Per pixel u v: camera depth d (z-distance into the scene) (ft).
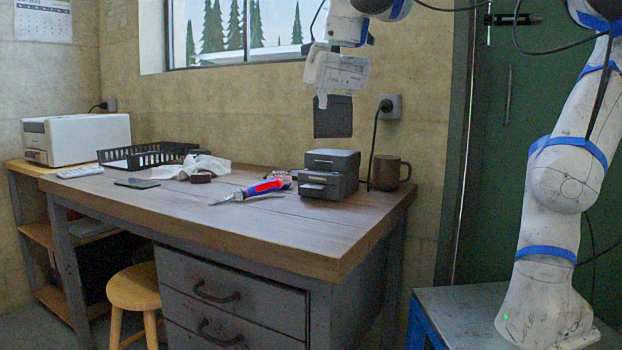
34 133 4.233
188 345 2.804
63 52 5.301
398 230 3.484
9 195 4.797
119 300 3.059
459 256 4.215
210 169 3.601
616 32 1.453
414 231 3.640
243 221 2.369
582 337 1.939
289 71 4.027
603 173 1.575
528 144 3.656
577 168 1.531
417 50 3.291
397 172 3.200
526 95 3.576
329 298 1.981
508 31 3.539
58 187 3.380
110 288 3.246
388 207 2.716
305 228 2.255
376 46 3.480
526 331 1.946
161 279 2.801
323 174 2.841
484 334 2.110
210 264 2.455
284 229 2.233
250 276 2.297
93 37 5.735
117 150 4.543
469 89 3.659
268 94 4.228
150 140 5.521
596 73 1.610
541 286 1.888
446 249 3.493
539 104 3.527
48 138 3.982
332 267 1.856
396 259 3.550
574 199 1.543
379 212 2.595
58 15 5.093
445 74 3.207
